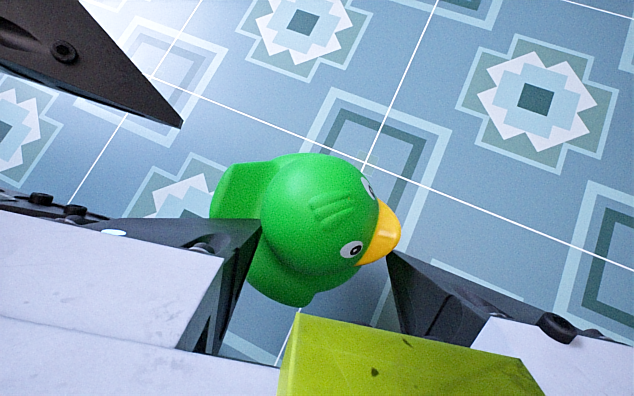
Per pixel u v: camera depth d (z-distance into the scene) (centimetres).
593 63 21.8
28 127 23.8
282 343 18.5
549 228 19.2
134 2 26.3
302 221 8.3
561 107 21.1
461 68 22.5
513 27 23.0
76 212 9.4
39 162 22.9
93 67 9.0
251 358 18.4
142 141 22.8
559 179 19.9
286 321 18.8
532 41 22.6
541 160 20.3
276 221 8.8
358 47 23.5
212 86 23.6
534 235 19.1
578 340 5.8
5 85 25.0
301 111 22.5
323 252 8.7
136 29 25.5
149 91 10.0
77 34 8.7
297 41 24.1
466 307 6.6
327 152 21.5
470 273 18.8
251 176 13.4
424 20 23.7
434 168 20.7
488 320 5.9
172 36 25.0
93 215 10.5
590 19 22.7
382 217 9.9
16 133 23.7
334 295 19.0
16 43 8.2
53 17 8.4
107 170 22.3
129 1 26.3
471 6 23.8
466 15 23.6
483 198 19.9
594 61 21.9
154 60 24.6
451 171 20.5
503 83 21.9
